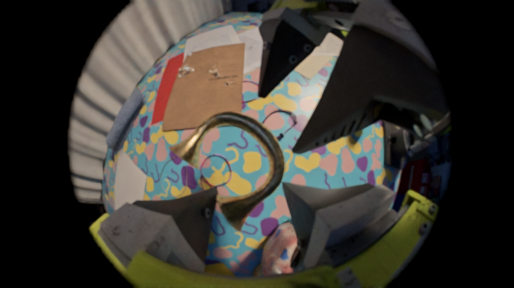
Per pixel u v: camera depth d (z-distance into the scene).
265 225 0.207
